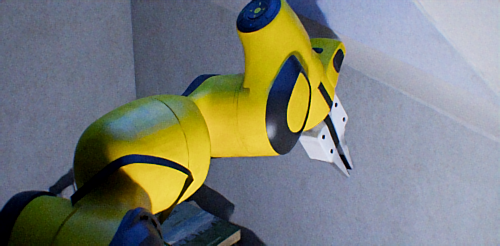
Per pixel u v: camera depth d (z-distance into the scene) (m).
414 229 1.788
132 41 2.557
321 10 1.656
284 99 1.328
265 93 1.329
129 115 1.098
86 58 2.485
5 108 2.382
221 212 2.355
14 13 2.337
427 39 1.462
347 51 1.743
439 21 1.194
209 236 2.140
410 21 1.484
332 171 1.958
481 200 1.634
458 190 1.674
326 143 1.496
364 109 1.837
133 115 1.100
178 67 2.386
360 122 1.854
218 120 1.365
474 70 1.288
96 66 2.509
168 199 1.127
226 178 2.304
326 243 2.024
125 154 1.063
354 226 1.934
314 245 2.061
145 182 1.079
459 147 1.652
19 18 2.348
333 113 1.504
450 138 1.665
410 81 1.625
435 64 1.459
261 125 1.327
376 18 1.546
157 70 2.477
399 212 1.814
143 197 1.080
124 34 2.537
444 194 1.705
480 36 1.140
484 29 1.106
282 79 1.339
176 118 1.134
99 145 1.068
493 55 1.176
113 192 1.063
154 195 1.096
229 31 2.166
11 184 2.442
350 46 1.686
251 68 1.347
